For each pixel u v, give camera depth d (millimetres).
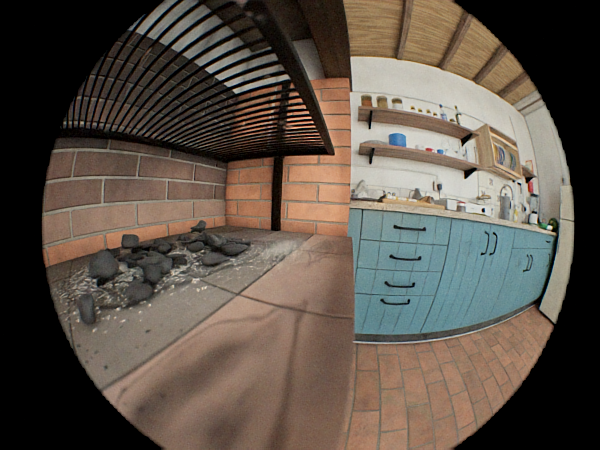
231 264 263
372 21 545
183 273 199
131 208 267
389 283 750
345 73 465
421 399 340
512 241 480
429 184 1121
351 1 340
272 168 612
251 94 597
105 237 185
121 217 235
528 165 523
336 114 530
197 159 489
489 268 563
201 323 113
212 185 591
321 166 566
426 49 662
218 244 241
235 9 207
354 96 1172
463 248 620
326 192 573
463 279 629
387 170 1205
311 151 519
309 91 185
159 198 362
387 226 725
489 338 480
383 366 658
